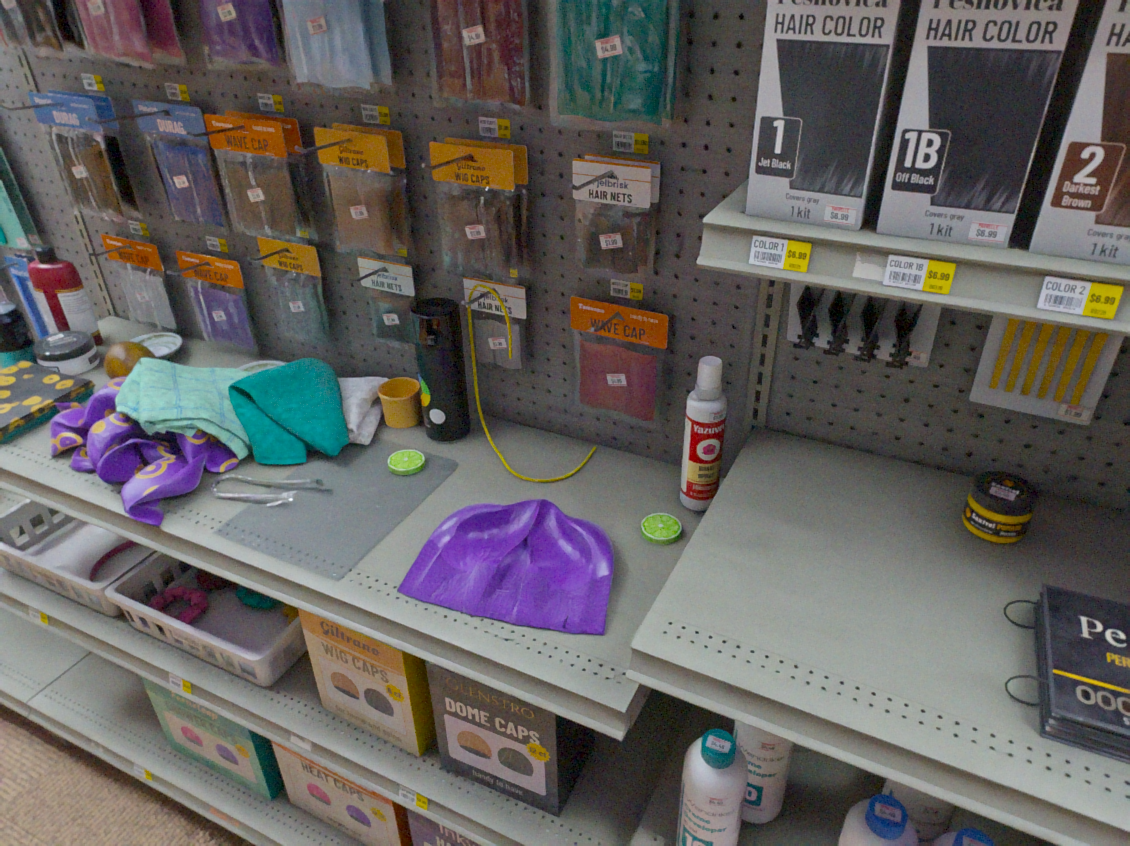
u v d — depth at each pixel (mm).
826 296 875
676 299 997
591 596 889
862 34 542
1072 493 896
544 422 1192
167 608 1327
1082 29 701
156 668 1248
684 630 743
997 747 639
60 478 1109
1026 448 895
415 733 1067
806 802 968
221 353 1411
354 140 1028
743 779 821
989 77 524
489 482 1087
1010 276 558
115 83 1249
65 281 1364
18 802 1567
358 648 1032
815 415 989
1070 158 525
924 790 644
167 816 1536
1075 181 530
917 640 730
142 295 1419
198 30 1128
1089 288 538
